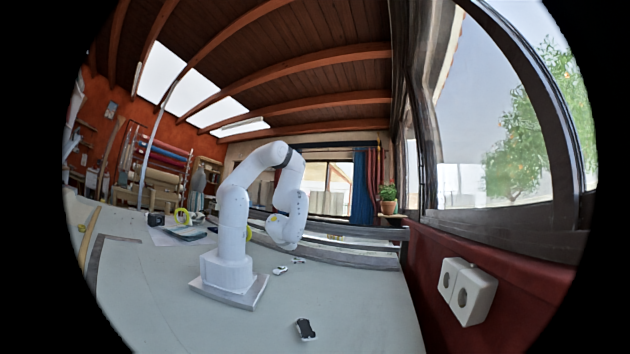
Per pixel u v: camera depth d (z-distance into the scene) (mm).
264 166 524
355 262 621
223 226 319
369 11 839
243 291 280
